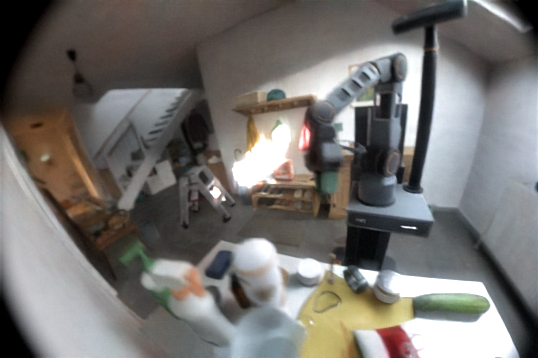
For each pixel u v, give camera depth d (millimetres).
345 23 1312
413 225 506
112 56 1538
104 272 1513
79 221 2849
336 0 1237
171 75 2840
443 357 210
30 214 286
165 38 1574
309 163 379
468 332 229
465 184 1495
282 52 1641
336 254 1177
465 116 1258
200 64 2041
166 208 2866
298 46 1559
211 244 1830
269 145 2232
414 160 604
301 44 1540
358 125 713
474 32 812
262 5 1372
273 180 2151
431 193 1699
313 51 1534
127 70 2043
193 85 3965
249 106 1801
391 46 1266
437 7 326
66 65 1290
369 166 572
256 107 2032
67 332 93
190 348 295
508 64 813
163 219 2502
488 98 1090
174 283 207
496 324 219
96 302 299
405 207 558
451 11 303
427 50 429
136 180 3192
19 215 189
